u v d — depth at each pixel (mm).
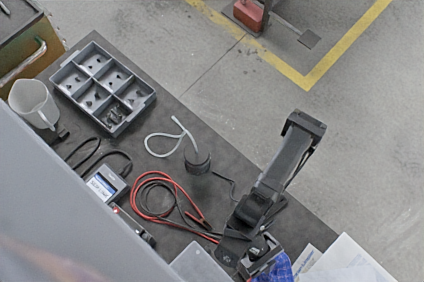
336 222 2103
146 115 1339
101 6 2624
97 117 1332
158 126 1324
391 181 2186
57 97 1364
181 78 2424
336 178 2192
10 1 1430
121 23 2574
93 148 1295
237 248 886
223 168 1270
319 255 1171
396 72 2441
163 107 1350
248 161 1279
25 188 291
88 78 1387
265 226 982
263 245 964
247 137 2282
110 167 1240
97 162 1277
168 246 1181
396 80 2421
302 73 2438
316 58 2478
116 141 1304
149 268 270
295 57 2480
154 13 2603
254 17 2445
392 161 2229
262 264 966
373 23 2576
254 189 885
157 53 2490
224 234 896
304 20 2584
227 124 2311
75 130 1318
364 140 2276
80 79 1385
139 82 1375
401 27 2565
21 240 277
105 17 2591
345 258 1168
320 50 2500
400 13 2606
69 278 167
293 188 2171
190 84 2409
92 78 1353
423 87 2403
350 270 1154
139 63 2463
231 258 891
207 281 1013
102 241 277
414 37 2536
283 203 1218
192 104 2359
